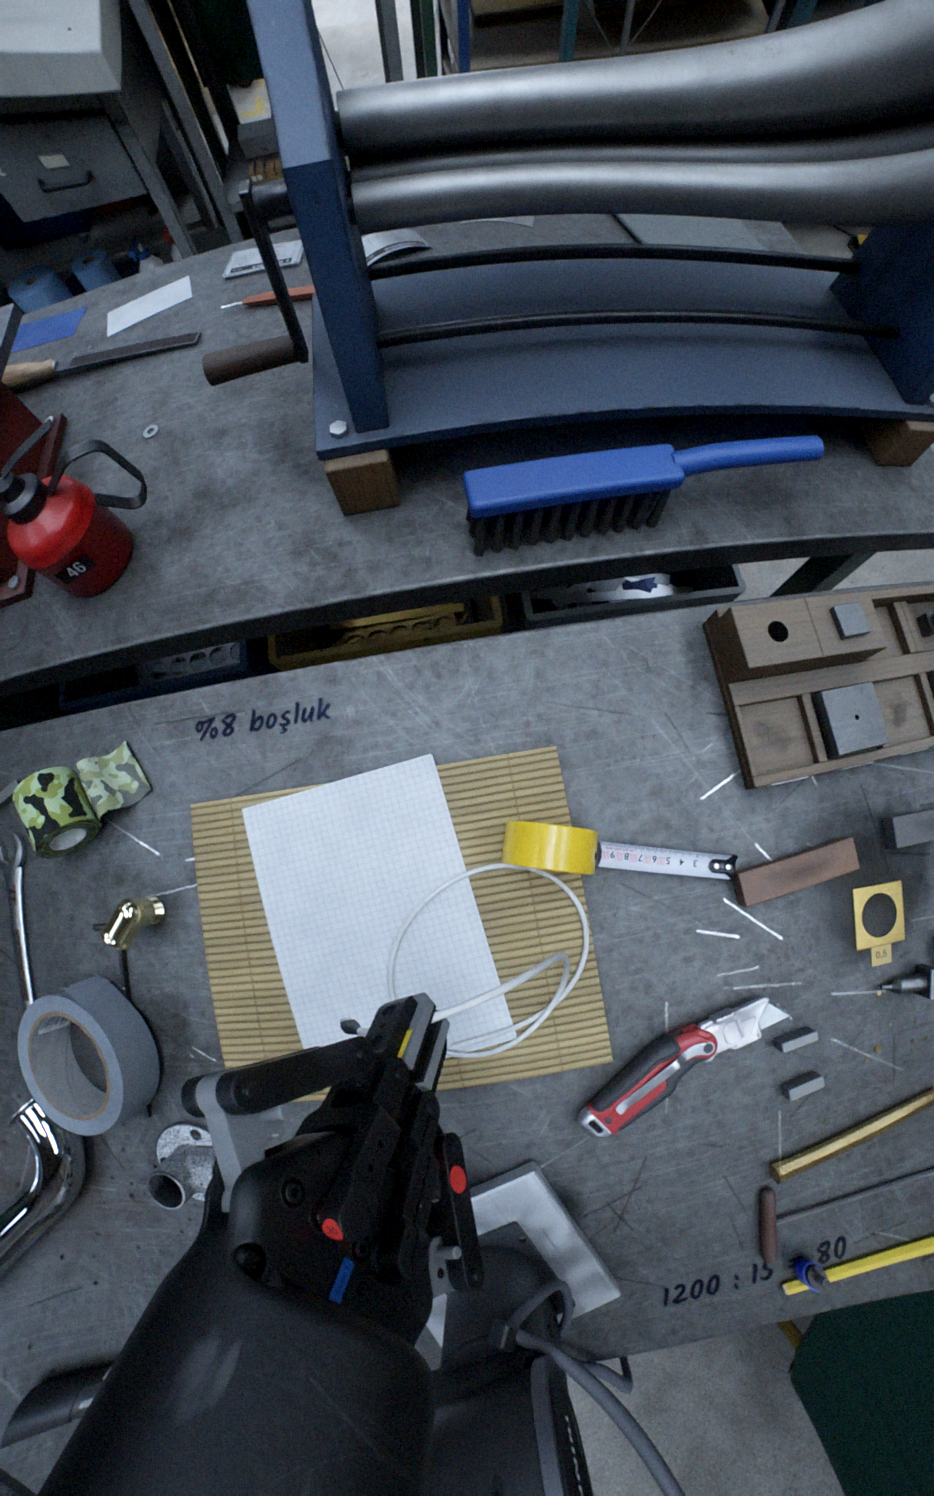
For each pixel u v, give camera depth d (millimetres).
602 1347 282
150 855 373
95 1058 338
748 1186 310
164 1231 305
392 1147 138
